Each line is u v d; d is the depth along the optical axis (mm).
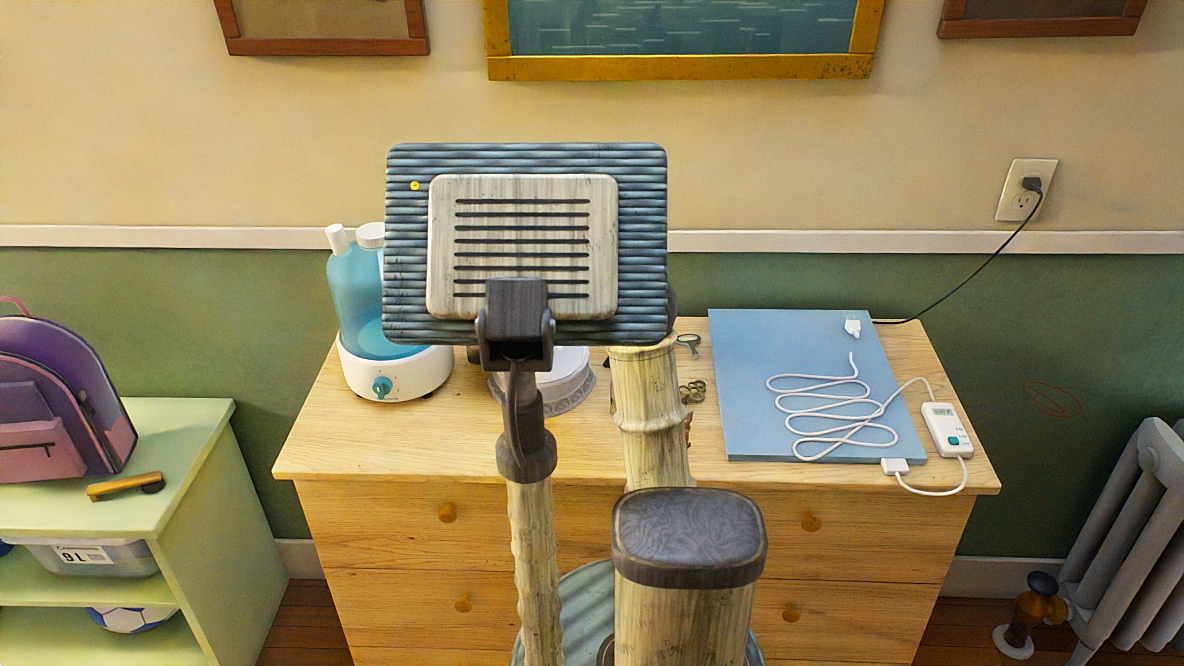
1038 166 1348
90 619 1889
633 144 733
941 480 1200
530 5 1219
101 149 1413
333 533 1353
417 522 1327
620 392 954
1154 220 1404
